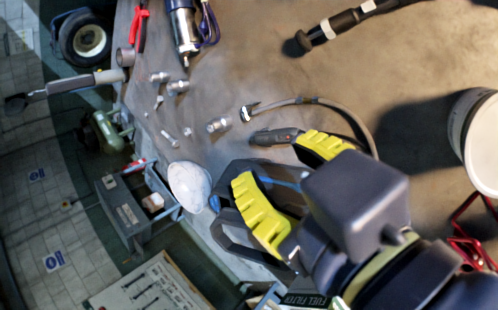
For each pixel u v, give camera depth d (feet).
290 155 1.056
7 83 4.715
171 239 7.939
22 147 6.894
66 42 5.221
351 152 0.192
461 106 0.441
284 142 0.964
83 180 7.797
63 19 5.306
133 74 1.872
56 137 8.405
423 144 0.638
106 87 9.378
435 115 0.577
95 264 5.821
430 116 0.591
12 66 4.552
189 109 1.453
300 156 0.497
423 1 0.453
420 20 0.492
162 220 8.365
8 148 6.133
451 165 0.578
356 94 0.752
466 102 0.416
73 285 4.866
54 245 5.386
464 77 0.458
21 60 4.787
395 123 0.689
